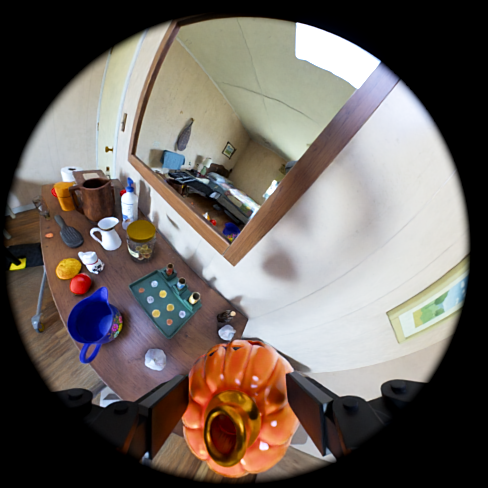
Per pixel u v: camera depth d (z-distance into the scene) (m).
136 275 0.303
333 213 0.194
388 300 0.177
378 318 0.206
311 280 0.278
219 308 0.415
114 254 0.286
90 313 0.136
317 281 0.270
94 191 0.208
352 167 0.138
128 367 0.138
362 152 0.115
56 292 0.105
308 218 0.223
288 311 0.360
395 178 0.097
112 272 0.252
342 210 0.182
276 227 0.265
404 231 0.117
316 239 0.233
